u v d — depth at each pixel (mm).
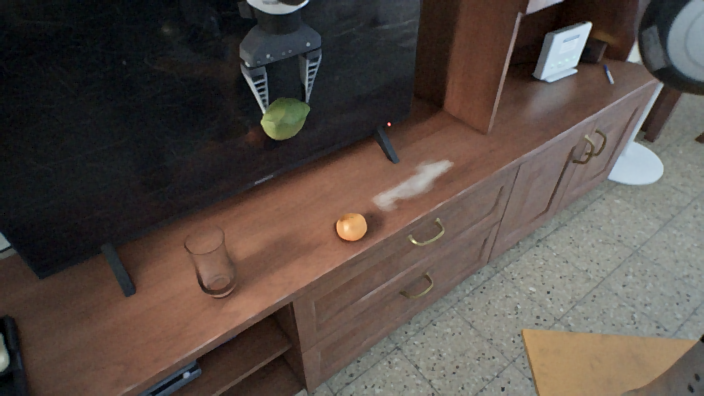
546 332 784
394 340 1396
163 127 809
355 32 960
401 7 1001
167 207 912
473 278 1575
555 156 1355
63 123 703
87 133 733
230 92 853
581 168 1581
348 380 1301
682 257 1641
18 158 692
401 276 1155
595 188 1935
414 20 1049
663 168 2035
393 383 1293
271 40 617
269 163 1017
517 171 1238
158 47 726
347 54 980
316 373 1160
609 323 1437
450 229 1180
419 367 1329
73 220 803
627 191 1918
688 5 302
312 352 1077
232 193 1000
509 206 1352
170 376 944
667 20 312
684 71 319
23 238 766
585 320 1445
